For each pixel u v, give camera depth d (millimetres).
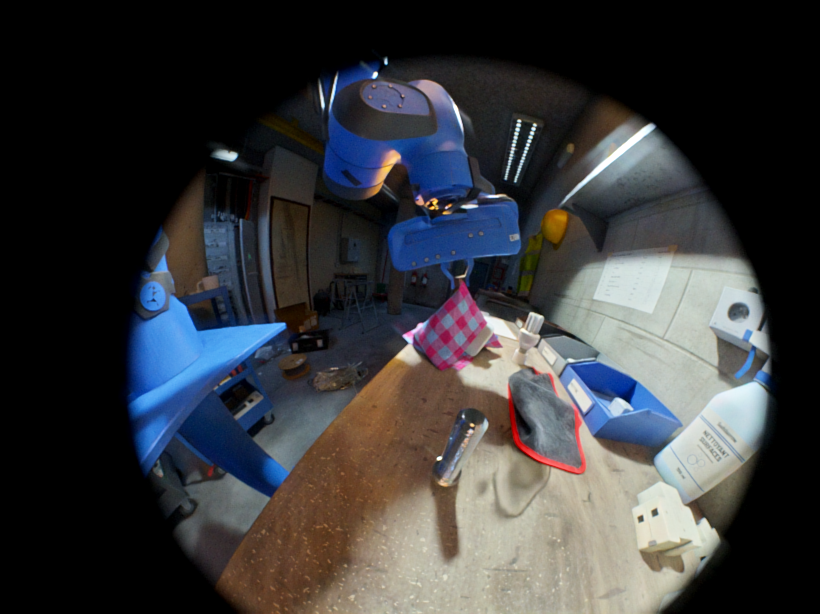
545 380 248
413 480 106
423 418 162
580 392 226
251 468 173
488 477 118
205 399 96
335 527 62
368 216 2590
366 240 3224
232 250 679
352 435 124
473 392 216
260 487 190
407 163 104
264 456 222
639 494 88
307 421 839
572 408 198
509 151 806
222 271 678
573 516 86
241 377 465
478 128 573
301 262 1692
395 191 1719
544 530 79
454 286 238
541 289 1025
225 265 686
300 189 966
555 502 99
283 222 1068
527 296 1326
